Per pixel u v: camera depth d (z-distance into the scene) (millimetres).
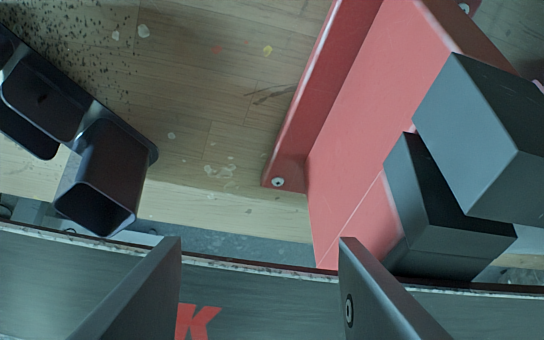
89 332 55
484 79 156
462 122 152
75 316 179
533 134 136
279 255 2012
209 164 352
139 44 273
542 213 147
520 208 143
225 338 198
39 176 349
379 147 223
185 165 351
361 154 242
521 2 263
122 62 281
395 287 76
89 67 281
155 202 380
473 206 140
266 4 261
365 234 210
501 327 221
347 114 272
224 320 184
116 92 297
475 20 273
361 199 232
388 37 233
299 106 302
